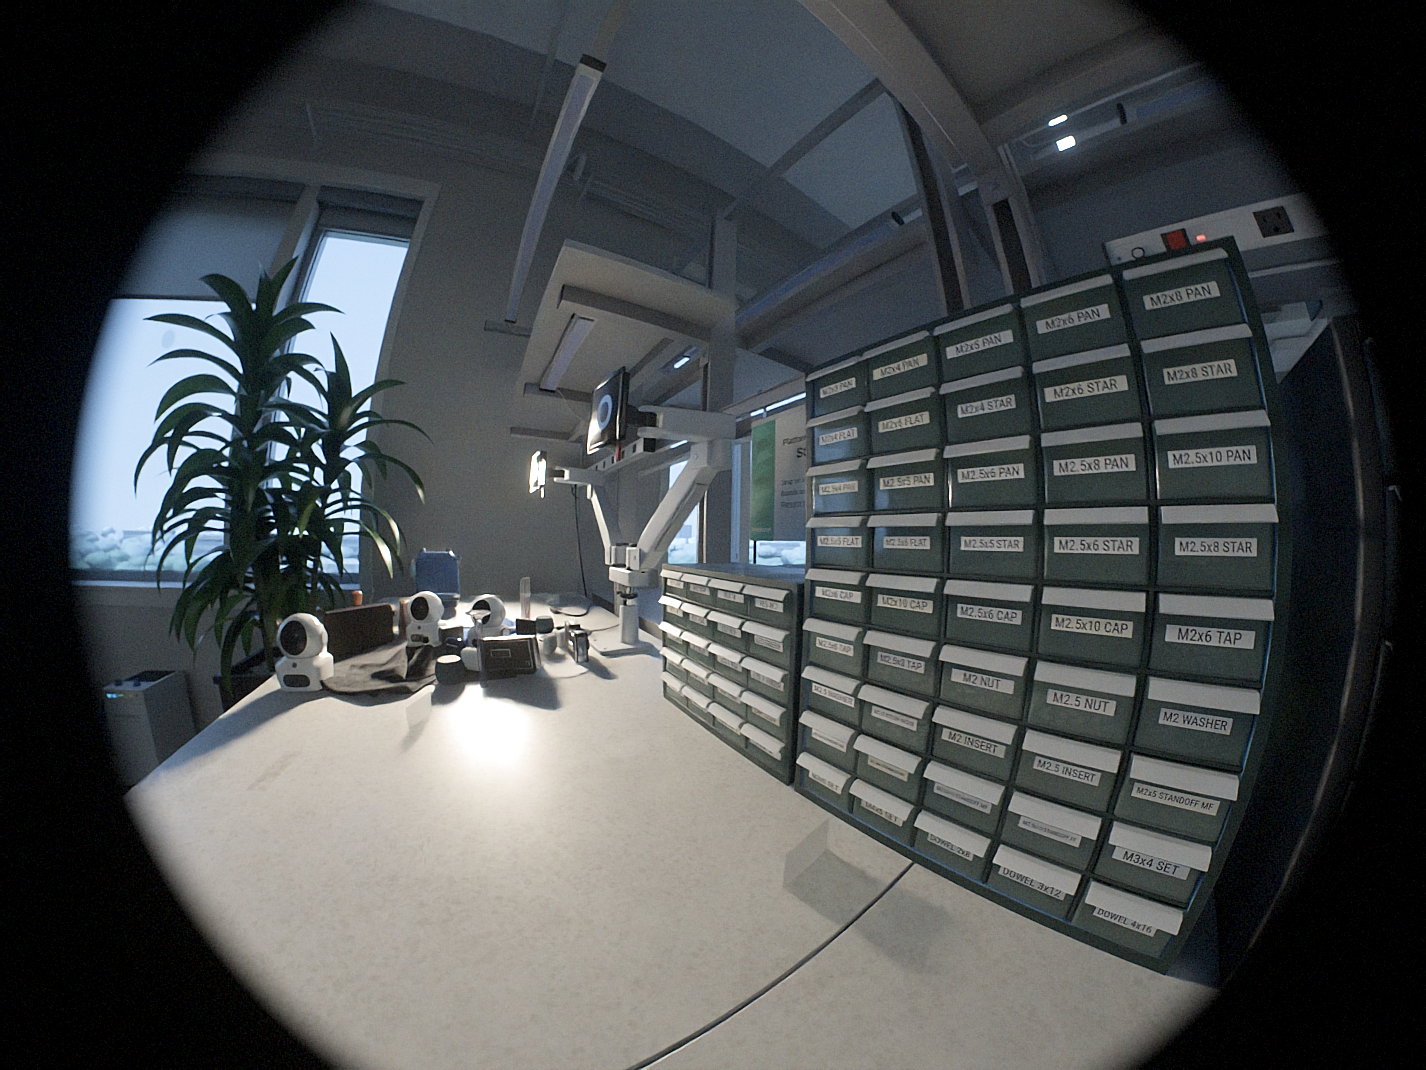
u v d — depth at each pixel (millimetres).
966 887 214
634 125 1956
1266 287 157
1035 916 167
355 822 224
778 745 395
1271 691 93
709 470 694
